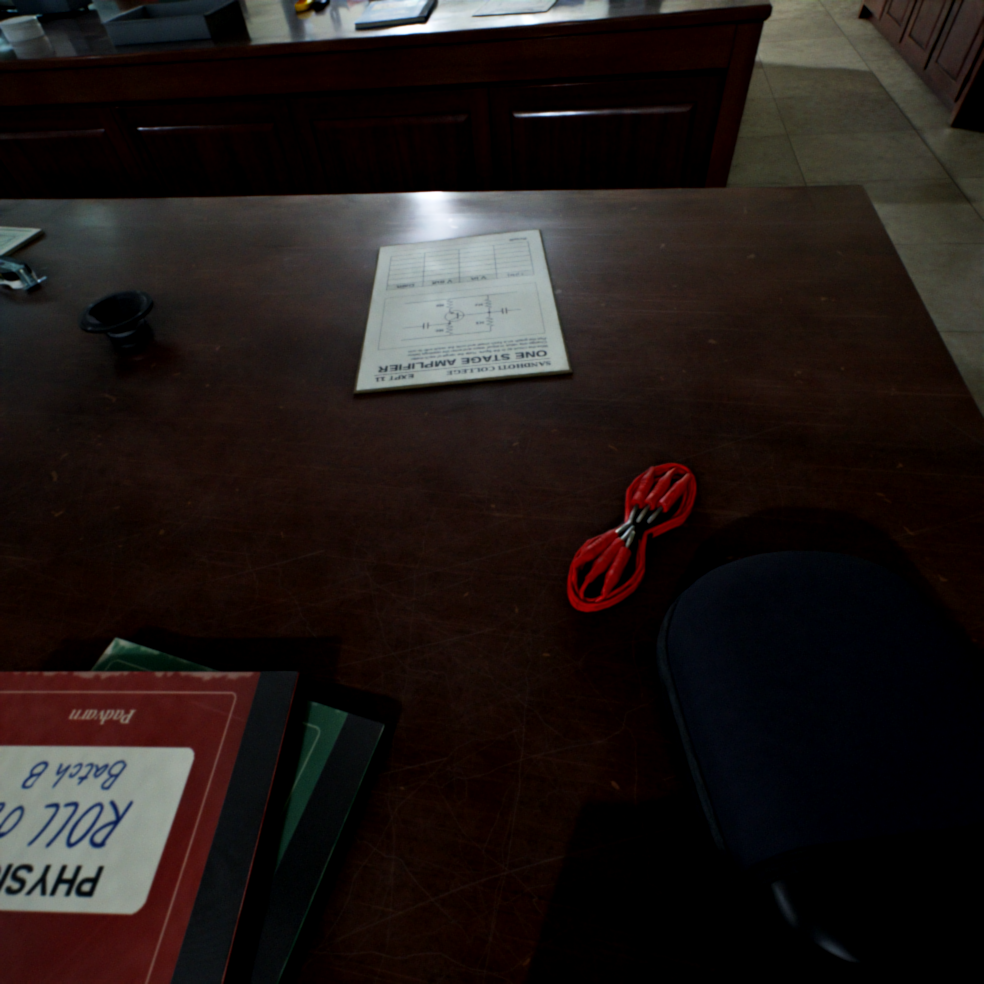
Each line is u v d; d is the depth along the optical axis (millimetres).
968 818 241
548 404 522
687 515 424
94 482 513
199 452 526
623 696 347
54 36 1968
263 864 293
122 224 883
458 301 643
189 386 593
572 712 343
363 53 1579
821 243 655
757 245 666
